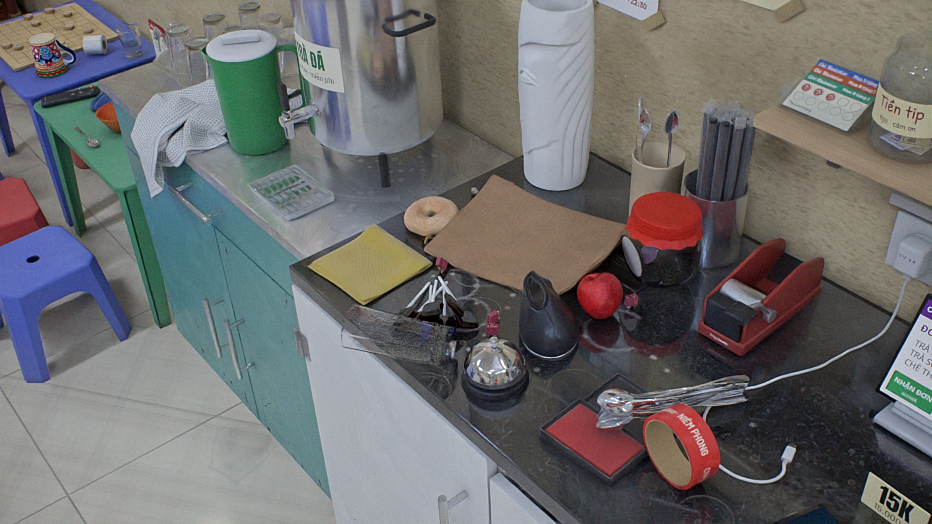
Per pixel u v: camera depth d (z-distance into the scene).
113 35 3.209
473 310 1.381
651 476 1.135
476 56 1.854
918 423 1.153
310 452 2.166
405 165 1.879
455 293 1.412
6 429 2.498
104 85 2.201
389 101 1.703
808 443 1.164
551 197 1.592
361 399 1.464
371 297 1.401
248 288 2.032
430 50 1.715
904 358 1.174
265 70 1.838
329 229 1.725
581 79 1.489
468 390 1.250
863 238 1.329
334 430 1.622
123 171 2.565
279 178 1.859
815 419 1.193
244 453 2.399
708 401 1.210
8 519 2.273
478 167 1.862
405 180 1.838
